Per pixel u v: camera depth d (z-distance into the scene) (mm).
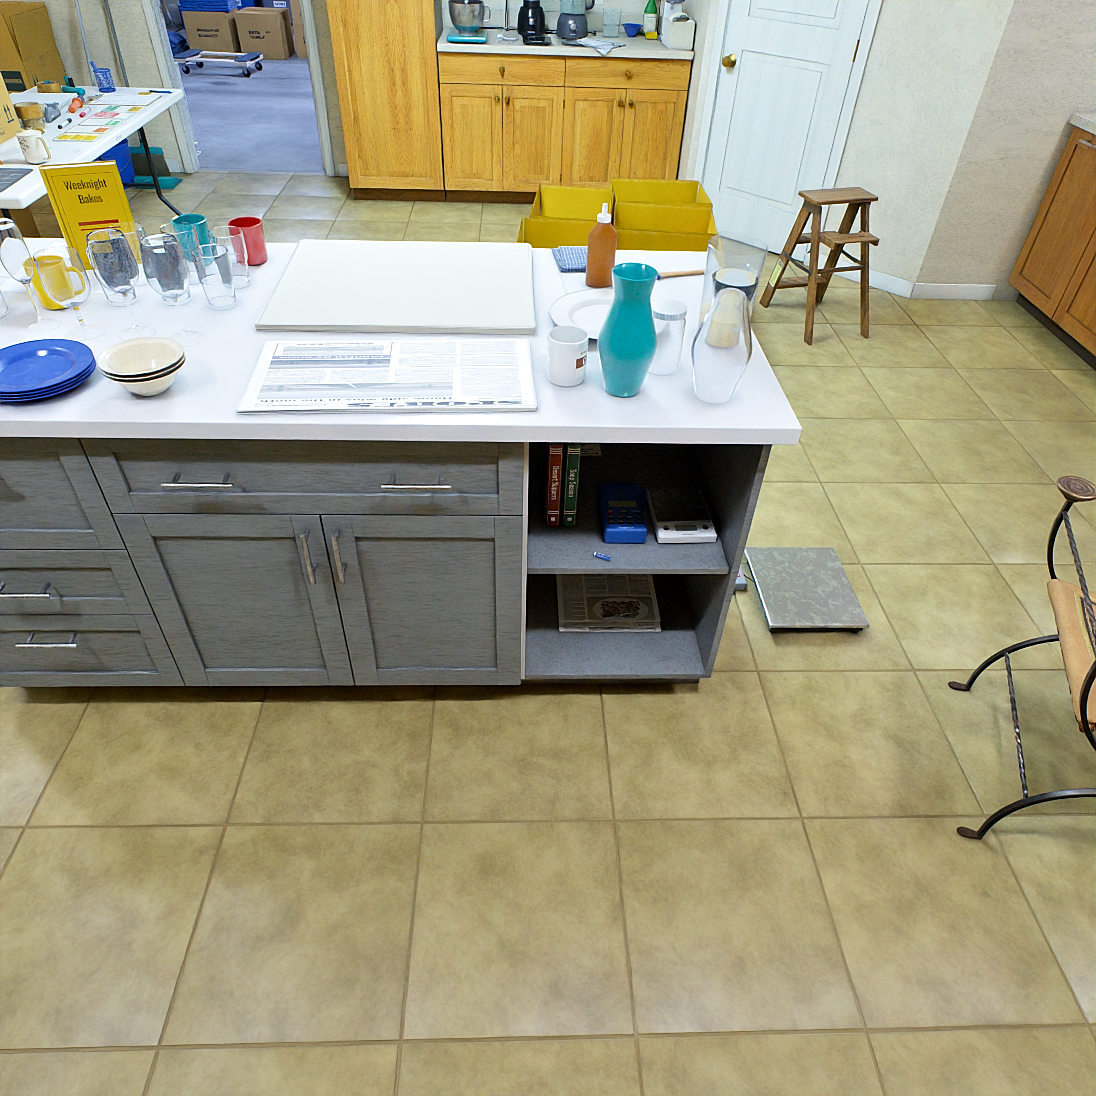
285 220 4825
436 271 1946
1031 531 2731
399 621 1843
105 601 1760
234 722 2023
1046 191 3861
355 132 4820
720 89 4415
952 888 1750
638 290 1392
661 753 1994
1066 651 1697
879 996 1576
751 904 1708
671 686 2159
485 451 1524
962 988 1592
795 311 4054
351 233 4694
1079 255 3634
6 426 1419
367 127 4797
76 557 1671
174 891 1689
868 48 3803
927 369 3617
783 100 4210
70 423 1419
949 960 1633
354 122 4783
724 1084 1452
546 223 3537
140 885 1697
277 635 1862
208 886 1702
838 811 1886
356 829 1811
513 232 4795
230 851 1761
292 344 1645
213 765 1926
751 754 2000
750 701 2128
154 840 1775
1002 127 3686
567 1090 1437
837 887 1743
